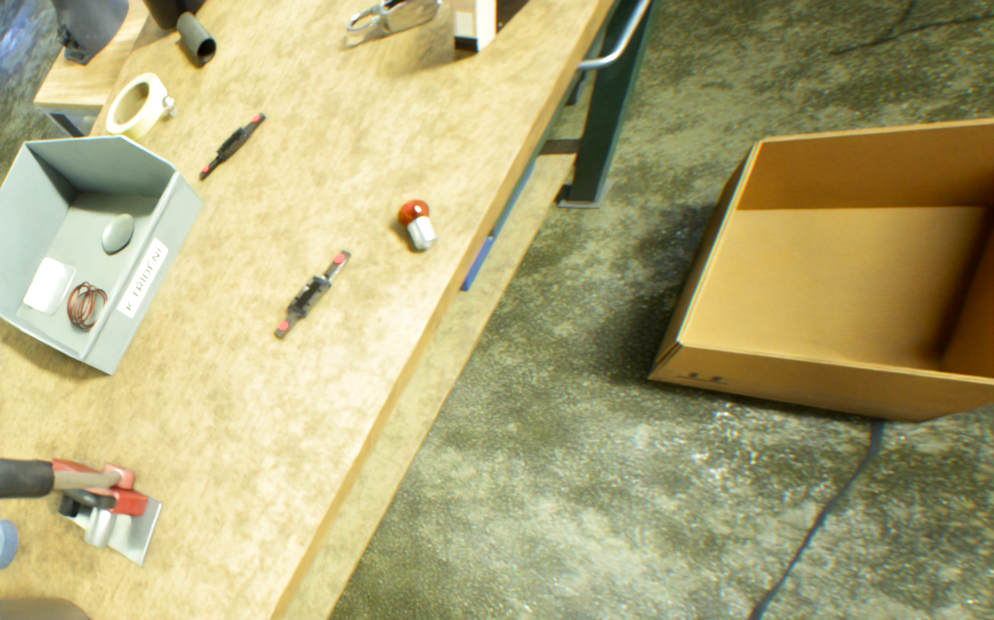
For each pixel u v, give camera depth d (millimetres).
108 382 566
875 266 694
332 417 370
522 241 876
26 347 723
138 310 549
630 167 927
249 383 431
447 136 377
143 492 477
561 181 863
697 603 711
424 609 932
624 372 843
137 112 714
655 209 882
